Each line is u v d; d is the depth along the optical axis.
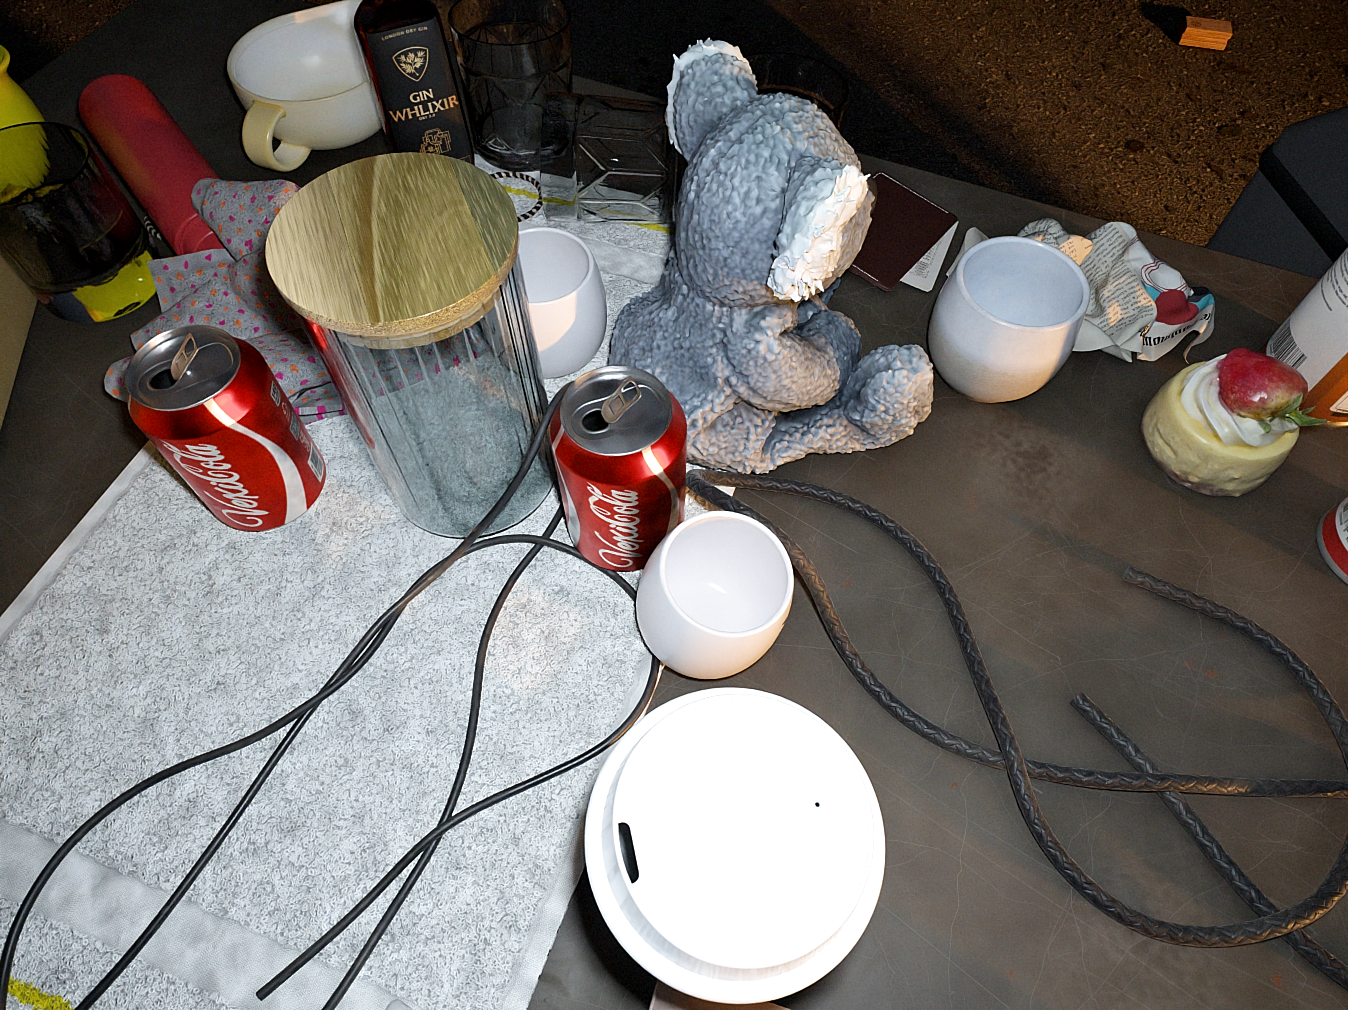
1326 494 0.521
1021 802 0.414
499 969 0.383
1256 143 2.204
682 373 0.477
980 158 2.162
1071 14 2.502
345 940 0.388
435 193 0.379
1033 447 0.537
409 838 0.411
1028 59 2.384
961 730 0.444
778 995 0.252
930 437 0.540
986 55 2.391
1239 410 0.491
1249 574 0.493
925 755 0.438
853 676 0.459
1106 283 0.568
